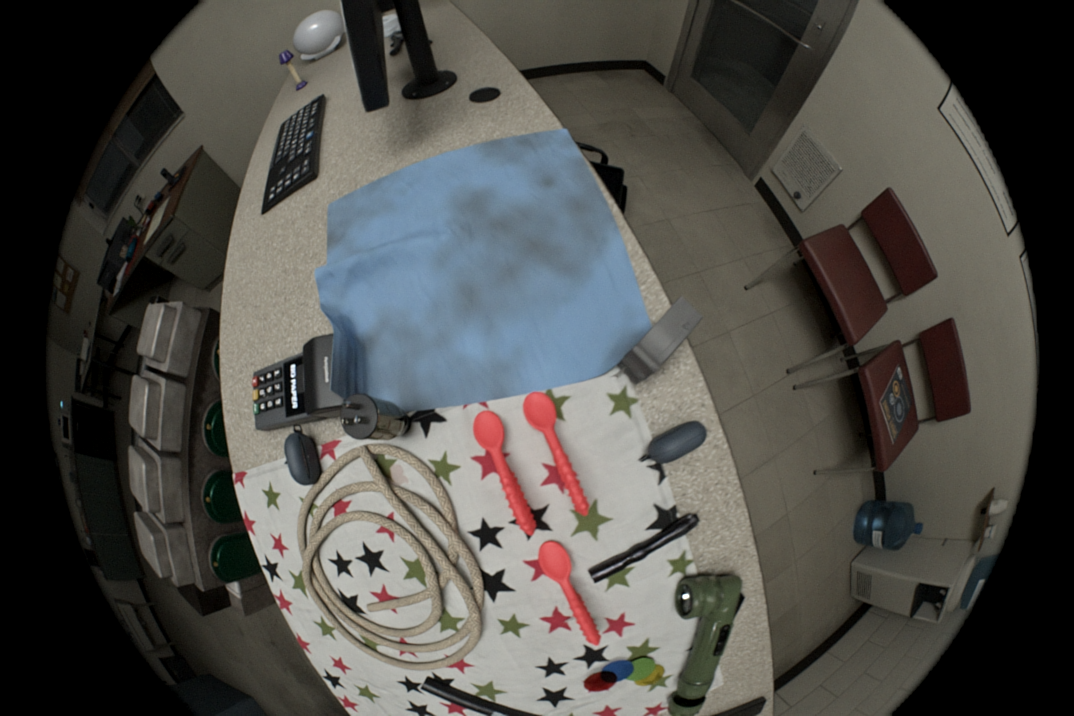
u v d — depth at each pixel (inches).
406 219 16.25
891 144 20.98
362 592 12.05
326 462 13.51
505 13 46.44
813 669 30.15
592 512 13.07
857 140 27.88
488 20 47.42
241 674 31.68
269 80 35.33
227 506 24.55
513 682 10.97
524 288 15.21
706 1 34.24
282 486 13.16
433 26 23.74
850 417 49.13
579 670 11.15
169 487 17.05
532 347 14.60
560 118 65.23
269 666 35.40
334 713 33.56
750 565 12.16
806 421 49.40
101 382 46.55
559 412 14.01
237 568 23.21
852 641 28.75
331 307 14.55
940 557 16.33
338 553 12.49
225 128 37.80
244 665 33.44
